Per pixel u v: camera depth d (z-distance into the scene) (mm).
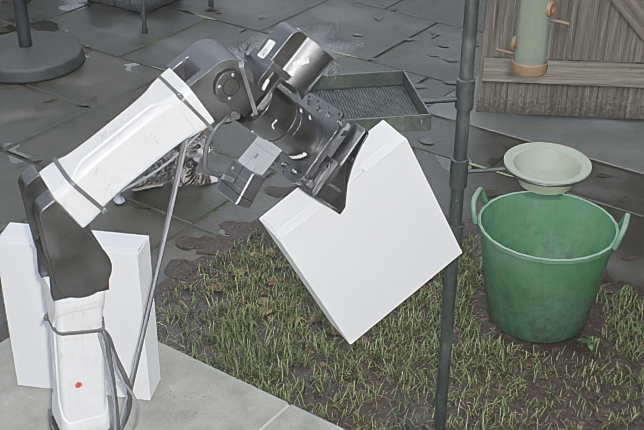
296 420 1549
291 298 3234
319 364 2963
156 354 1593
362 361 2975
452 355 2951
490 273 3027
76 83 4594
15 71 4563
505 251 2907
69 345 1238
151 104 1163
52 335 1246
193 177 3768
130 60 4826
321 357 2990
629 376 2905
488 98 4287
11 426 1534
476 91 4537
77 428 1285
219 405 1576
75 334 1228
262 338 3063
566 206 3170
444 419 2355
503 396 2823
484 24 4141
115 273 1482
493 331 3098
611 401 2837
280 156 1313
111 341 1248
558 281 2906
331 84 2044
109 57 4846
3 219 3619
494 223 3156
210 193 3782
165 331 3089
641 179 3886
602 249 3085
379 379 2898
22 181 1181
